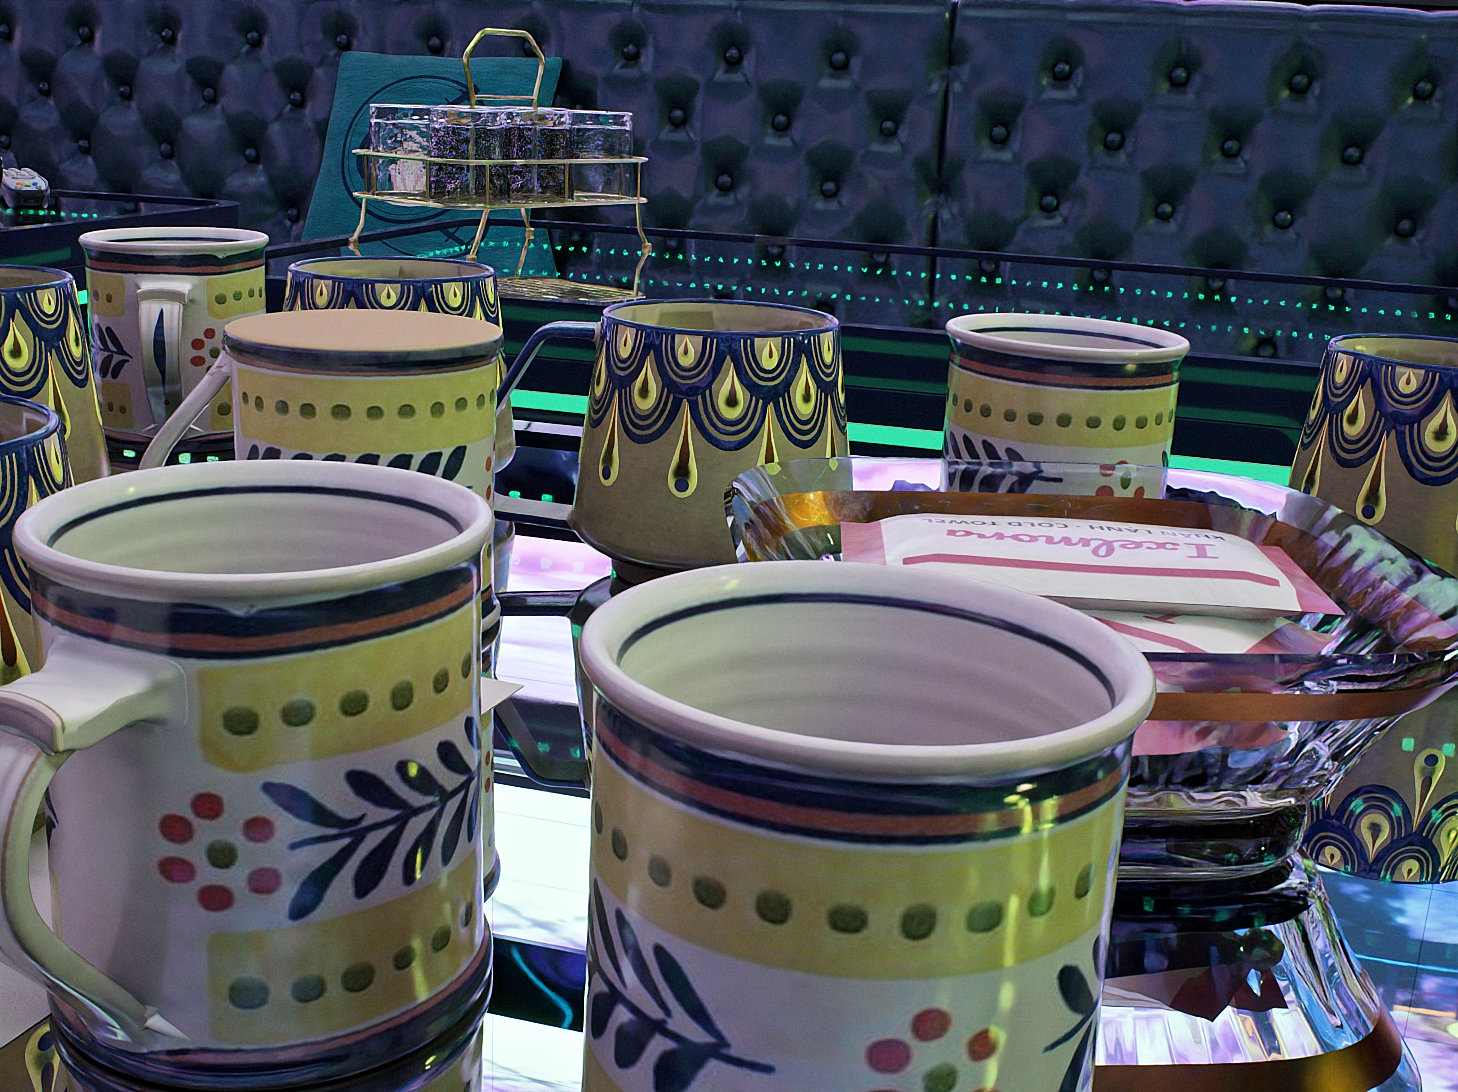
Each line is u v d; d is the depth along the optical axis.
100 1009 0.275
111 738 0.274
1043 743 0.212
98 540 0.316
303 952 0.285
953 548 0.419
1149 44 2.685
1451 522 0.552
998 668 0.277
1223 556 0.422
